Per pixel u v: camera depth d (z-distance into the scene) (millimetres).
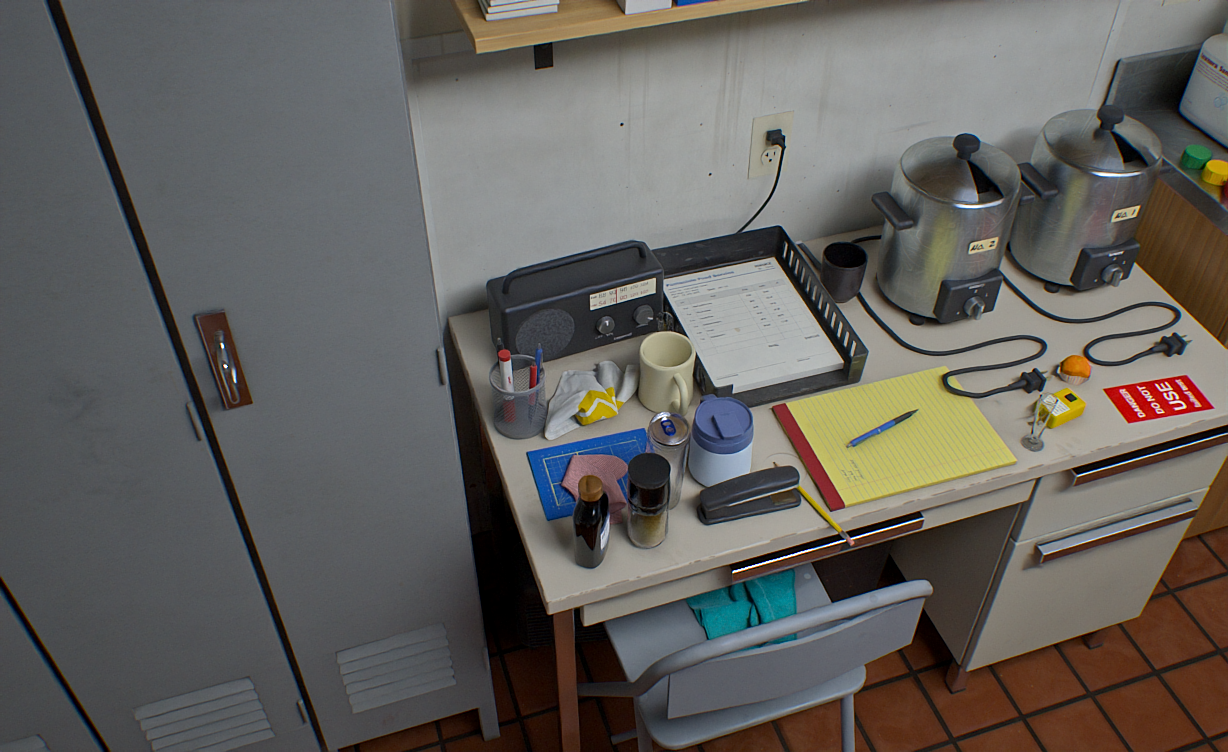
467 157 1724
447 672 1920
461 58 1613
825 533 1599
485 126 1699
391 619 1775
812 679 1525
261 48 1108
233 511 1526
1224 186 1877
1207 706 2204
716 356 1807
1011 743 2149
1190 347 1847
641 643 1781
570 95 1710
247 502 1508
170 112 1122
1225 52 1921
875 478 1637
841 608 1430
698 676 1448
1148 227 2029
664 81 1747
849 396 1756
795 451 1685
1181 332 1873
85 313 1241
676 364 1763
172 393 1350
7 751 1689
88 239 1184
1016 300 1932
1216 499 2291
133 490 1431
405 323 1392
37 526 1420
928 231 1759
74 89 1077
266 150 1181
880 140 1967
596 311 1782
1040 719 2185
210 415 1391
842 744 1888
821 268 1901
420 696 1943
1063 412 1704
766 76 1801
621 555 1550
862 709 2201
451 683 1942
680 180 1885
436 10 1554
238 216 1222
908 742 2152
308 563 1627
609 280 1760
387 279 1340
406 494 1596
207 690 1752
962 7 1834
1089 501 1824
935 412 1731
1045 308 1917
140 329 1277
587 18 1343
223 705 1780
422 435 1529
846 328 1801
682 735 1669
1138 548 1994
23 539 1427
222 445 1429
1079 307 1918
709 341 1832
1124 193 1791
